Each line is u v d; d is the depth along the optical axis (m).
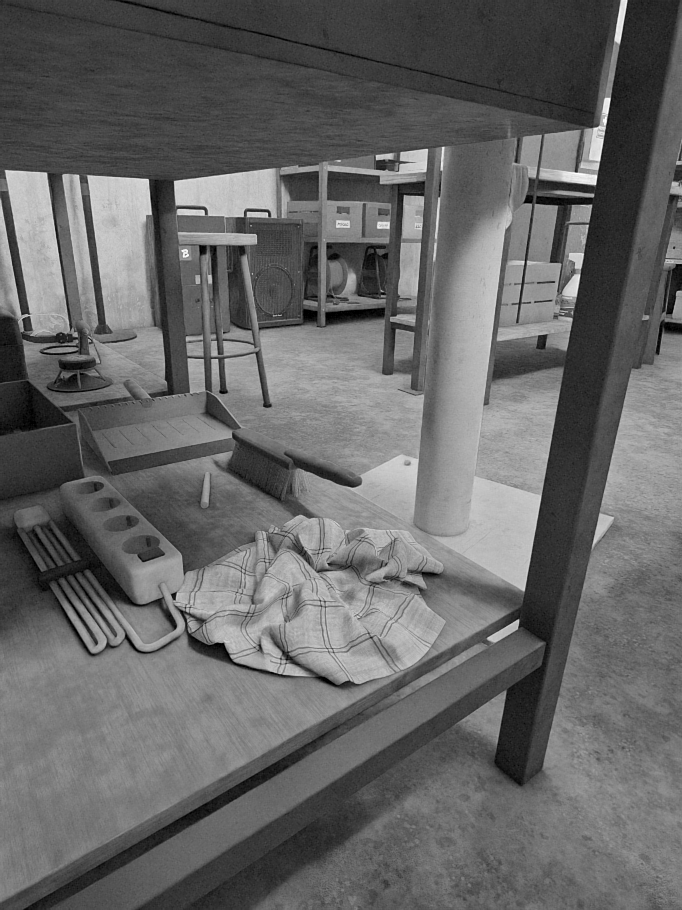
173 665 0.489
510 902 0.517
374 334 3.285
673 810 0.603
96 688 0.463
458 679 0.505
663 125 0.388
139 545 0.614
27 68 0.311
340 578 0.605
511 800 0.611
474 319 0.955
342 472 0.698
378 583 0.580
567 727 0.703
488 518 1.186
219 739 0.420
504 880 0.535
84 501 0.682
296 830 0.401
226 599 0.562
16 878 0.327
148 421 1.079
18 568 0.620
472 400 1.013
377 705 0.730
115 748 0.410
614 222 0.421
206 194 3.320
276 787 0.404
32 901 0.329
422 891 0.525
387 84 0.331
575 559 0.521
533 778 0.636
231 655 0.489
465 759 0.658
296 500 0.789
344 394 2.090
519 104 0.396
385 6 0.314
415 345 2.091
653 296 2.467
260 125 0.475
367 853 0.556
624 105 0.398
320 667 0.475
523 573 0.998
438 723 0.475
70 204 2.925
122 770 0.394
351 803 0.604
